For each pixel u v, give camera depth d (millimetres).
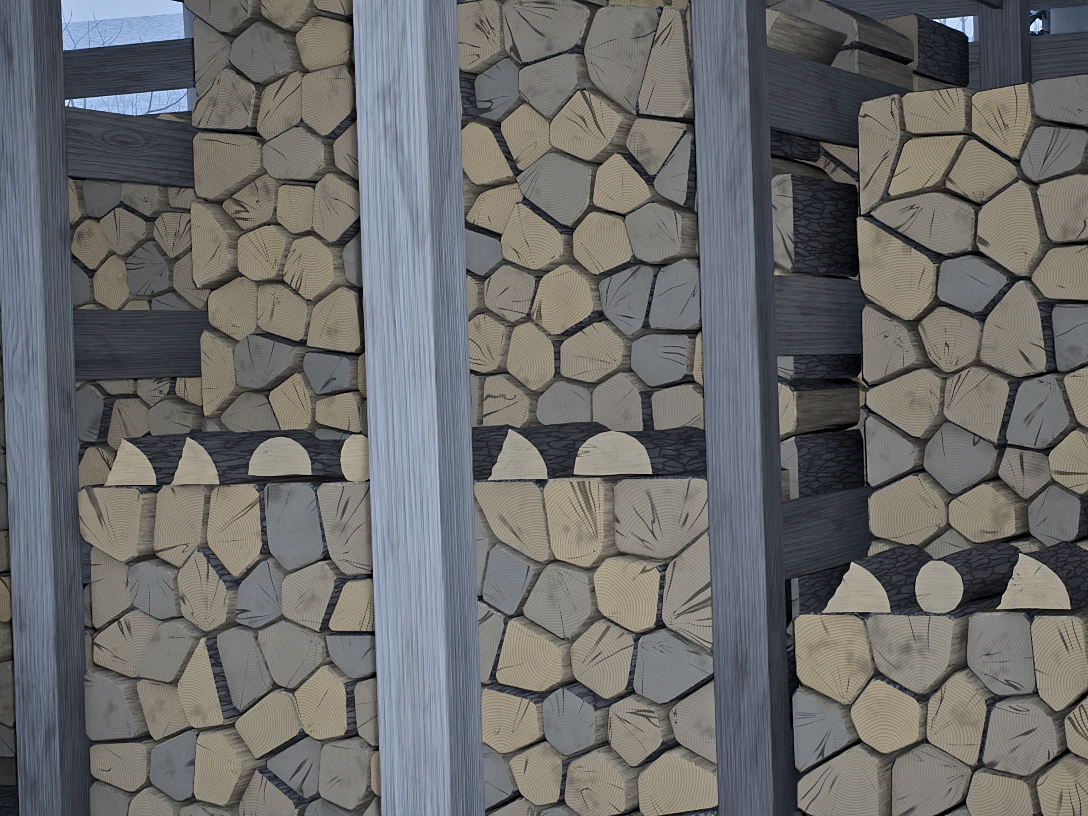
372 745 4411
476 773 3074
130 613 4642
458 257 3067
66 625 4635
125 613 4672
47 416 4600
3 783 5835
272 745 4498
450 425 3035
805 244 4586
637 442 4191
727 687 4060
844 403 4782
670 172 4609
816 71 4445
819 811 4059
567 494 4246
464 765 3045
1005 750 3927
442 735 3010
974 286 4364
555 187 4699
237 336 5036
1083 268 4308
